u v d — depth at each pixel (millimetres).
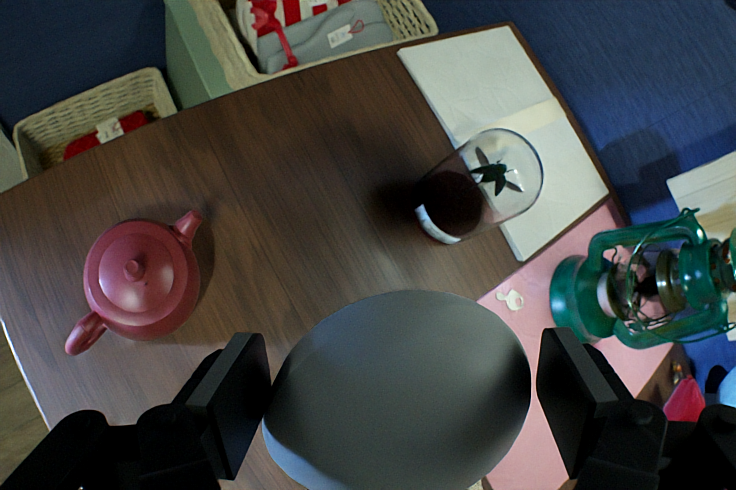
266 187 405
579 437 82
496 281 470
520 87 555
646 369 532
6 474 840
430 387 97
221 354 106
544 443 443
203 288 363
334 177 432
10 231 307
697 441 64
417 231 450
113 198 351
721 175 392
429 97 491
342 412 97
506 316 463
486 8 643
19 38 558
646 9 436
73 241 329
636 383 518
